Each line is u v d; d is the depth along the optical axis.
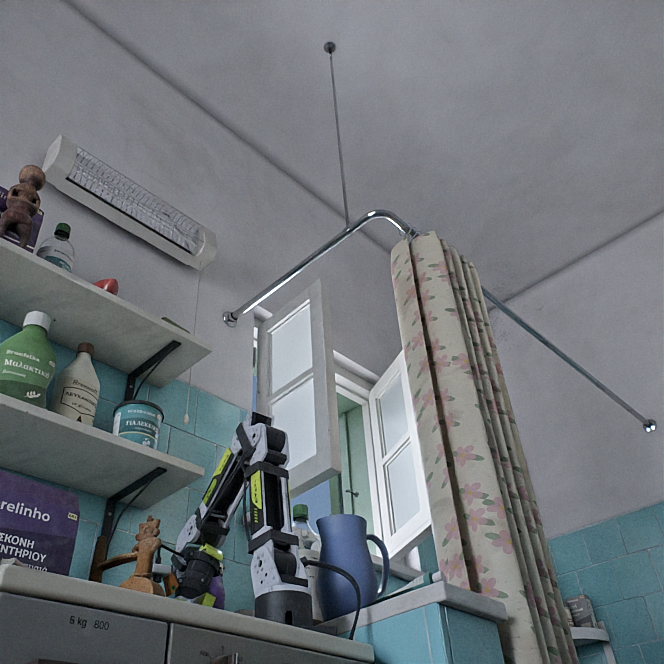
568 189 3.120
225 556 1.708
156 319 1.605
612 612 2.660
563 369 3.274
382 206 3.127
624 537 2.743
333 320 2.652
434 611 1.083
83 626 0.759
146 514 1.595
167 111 2.484
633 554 2.694
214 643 0.870
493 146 2.907
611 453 2.932
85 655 0.747
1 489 1.043
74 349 1.658
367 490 2.571
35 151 1.902
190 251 2.064
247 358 2.150
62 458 1.387
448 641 1.060
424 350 1.629
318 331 2.044
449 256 1.847
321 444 1.813
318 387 1.928
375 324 2.894
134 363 1.716
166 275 2.053
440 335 1.653
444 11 2.446
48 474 1.434
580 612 2.675
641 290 3.168
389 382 2.559
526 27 2.514
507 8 2.455
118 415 1.497
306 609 1.092
